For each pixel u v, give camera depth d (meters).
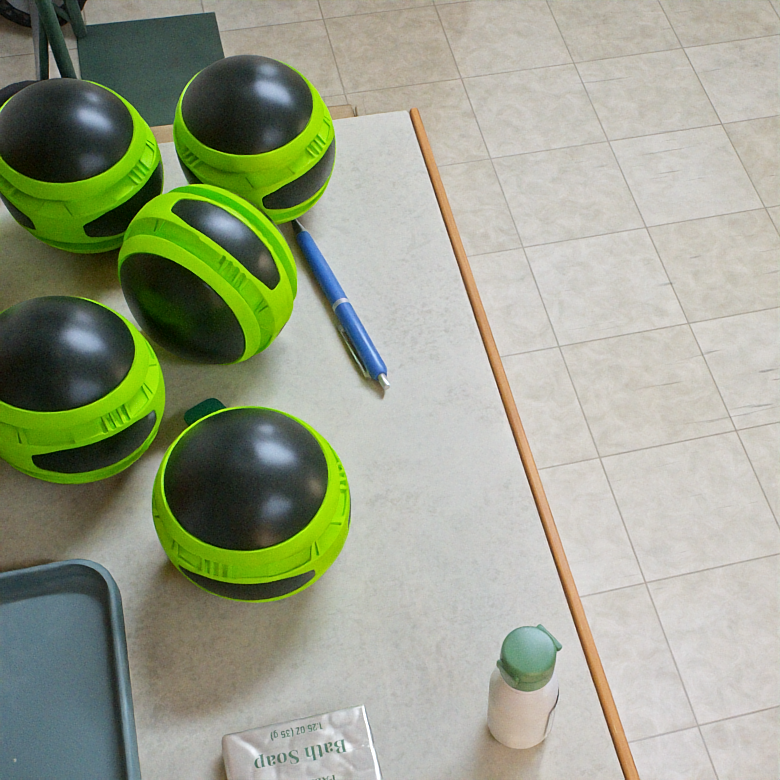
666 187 1.967
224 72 0.571
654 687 1.491
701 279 1.862
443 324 0.609
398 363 0.595
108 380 0.490
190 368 0.587
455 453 0.567
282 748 0.472
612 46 2.153
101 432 0.495
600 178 1.971
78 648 0.501
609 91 2.087
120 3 2.149
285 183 0.586
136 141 0.573
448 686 0.504
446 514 0.549
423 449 0.568
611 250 1.886
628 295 1.838
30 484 0.547
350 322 0.594
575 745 0.493
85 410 0.486
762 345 1.797
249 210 0.535
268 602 0.521
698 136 2.037
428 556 0.537
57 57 1.741
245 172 0.576
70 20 2.049
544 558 0.539
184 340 0.538
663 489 1.650
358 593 0.525
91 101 0.561
